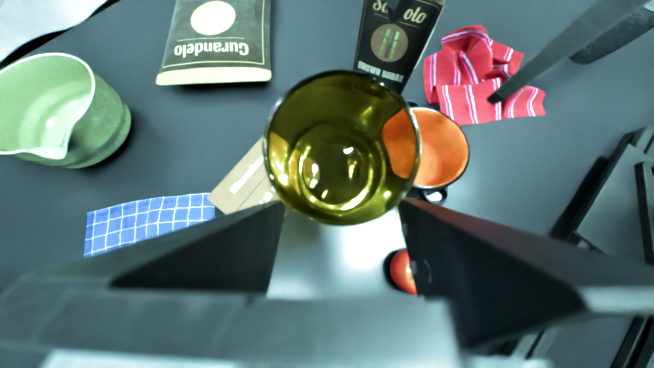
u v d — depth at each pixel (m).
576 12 0.455
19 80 0.302
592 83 0.400
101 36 0.423
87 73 0.321
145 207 0.323
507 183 0.341
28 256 0.303
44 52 0.410
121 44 0.417
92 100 0.277
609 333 0.281
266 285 0.101
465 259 0.056
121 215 0.319
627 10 0.068
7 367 0.264
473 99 0.373
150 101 0.379
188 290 0.052
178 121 0.368
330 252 0.308
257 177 0.276
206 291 0.059
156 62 0.405
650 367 0.244
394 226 0.320
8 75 0.293
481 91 0.369
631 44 0.430
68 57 0.298
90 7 0.436
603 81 0.402
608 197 0.297
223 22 0.367
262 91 0.387
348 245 0.311
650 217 0.280
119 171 0.341
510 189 0.338
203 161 0.347
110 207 0.323
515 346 0.251
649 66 0.414
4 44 0.399
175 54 0.356
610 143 0.363
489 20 0.444
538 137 0.365
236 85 0.391
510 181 0.342
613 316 0.287
